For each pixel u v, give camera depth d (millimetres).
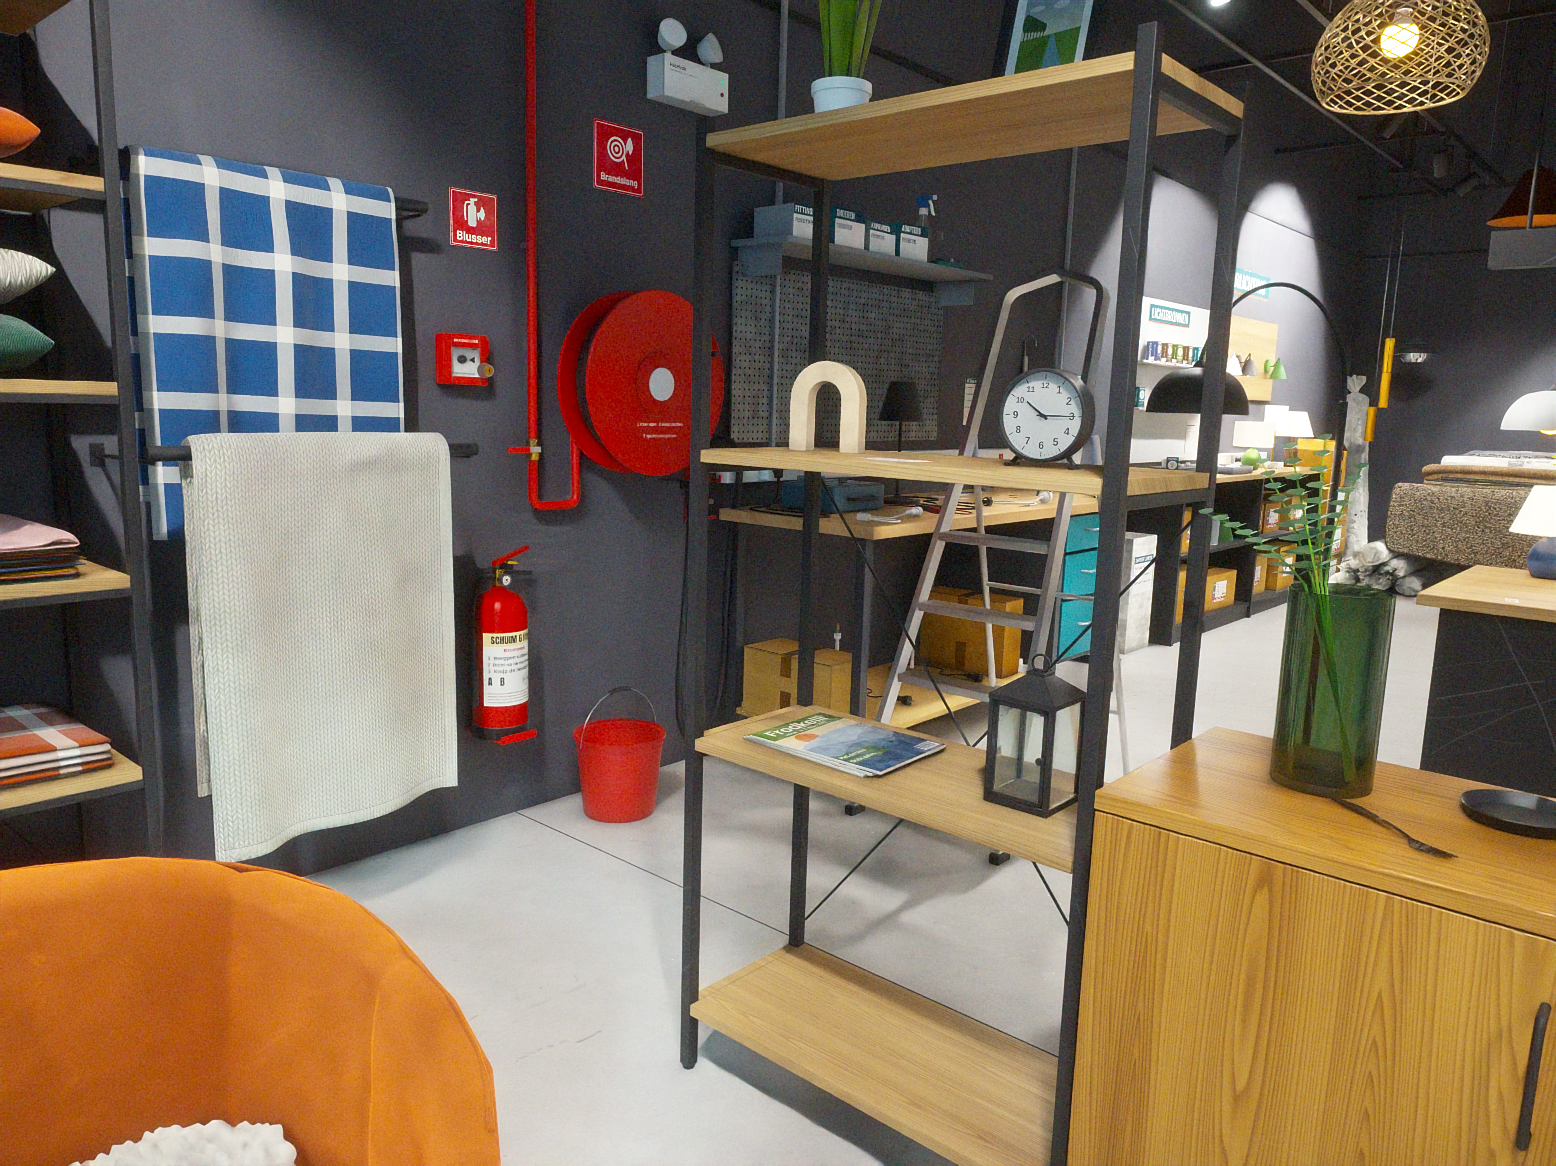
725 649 3942
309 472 2407
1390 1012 1203
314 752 2510
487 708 3111
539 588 3367
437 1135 1038
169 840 2646
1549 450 8603
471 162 3011
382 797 2613
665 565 3749
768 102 3831
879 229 3989
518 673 3126
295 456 2380
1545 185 4456
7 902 1162
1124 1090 1428
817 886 2946
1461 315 8903
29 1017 1151
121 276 2005
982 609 3400
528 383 3187
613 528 3556
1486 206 8717
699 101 3487
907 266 4199
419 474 2615
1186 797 1396
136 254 2309
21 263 1954
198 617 2337
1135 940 1396
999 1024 2313
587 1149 1893
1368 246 9297
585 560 3487
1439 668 3631
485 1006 2324
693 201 3631
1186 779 1464
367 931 1220
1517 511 7507
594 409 3187
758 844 3212
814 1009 2093
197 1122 1225
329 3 2674
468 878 2932
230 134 2545
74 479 2399
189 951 1228
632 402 3290
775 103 3857
